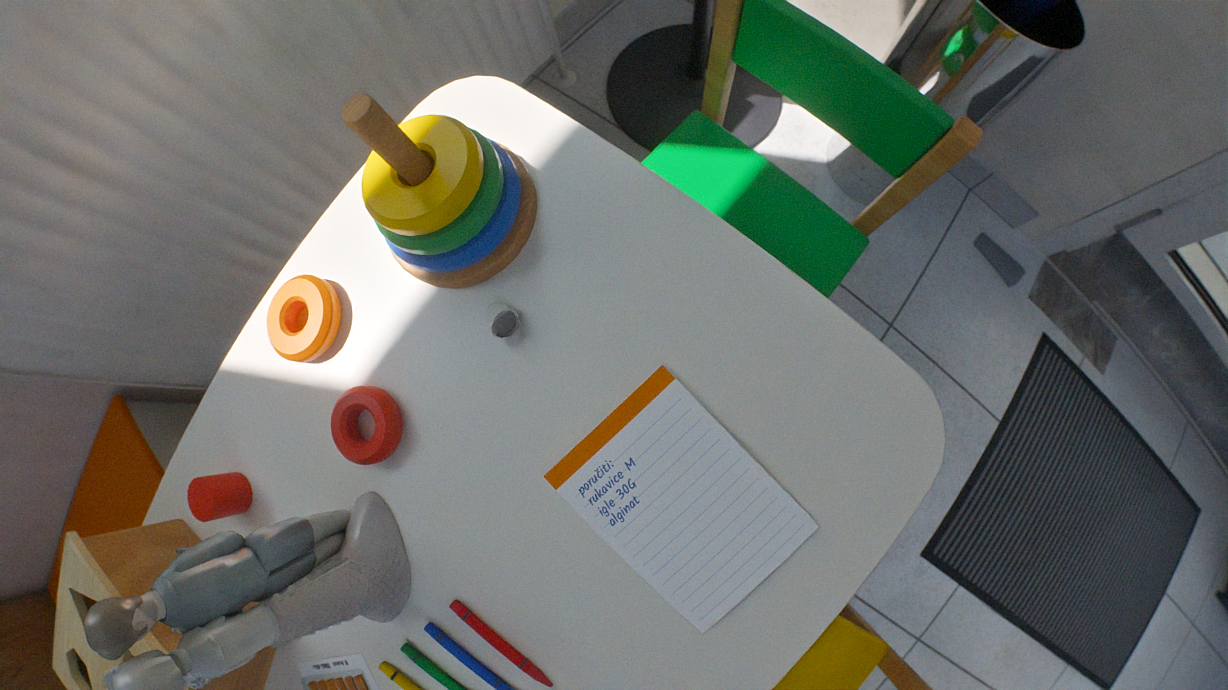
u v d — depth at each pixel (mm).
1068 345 776
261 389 296
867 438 282
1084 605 691
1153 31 336
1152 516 709
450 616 272
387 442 272
